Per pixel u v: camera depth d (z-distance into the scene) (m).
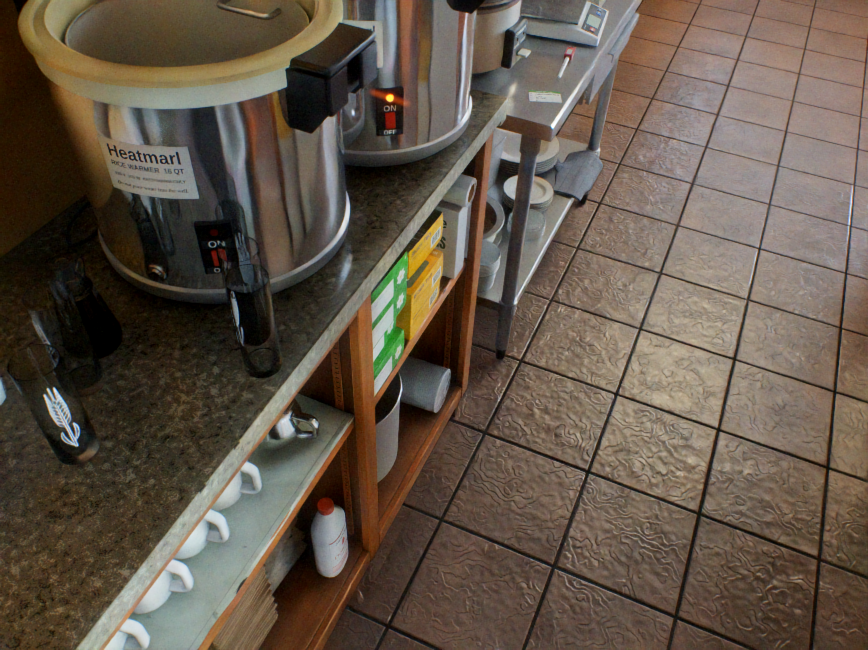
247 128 0.848
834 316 2.558
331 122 0.959
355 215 1.204
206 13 1.041
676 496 2.035
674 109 3.486
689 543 1.938
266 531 1.209
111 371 0.958
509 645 1.736
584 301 2.554
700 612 1.811
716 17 4.223
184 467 0.864
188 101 0.799
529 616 1.786
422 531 1.928
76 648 0.720
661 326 2.487
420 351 2.053
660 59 3.834
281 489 1.263
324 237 1.044
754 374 2.356
